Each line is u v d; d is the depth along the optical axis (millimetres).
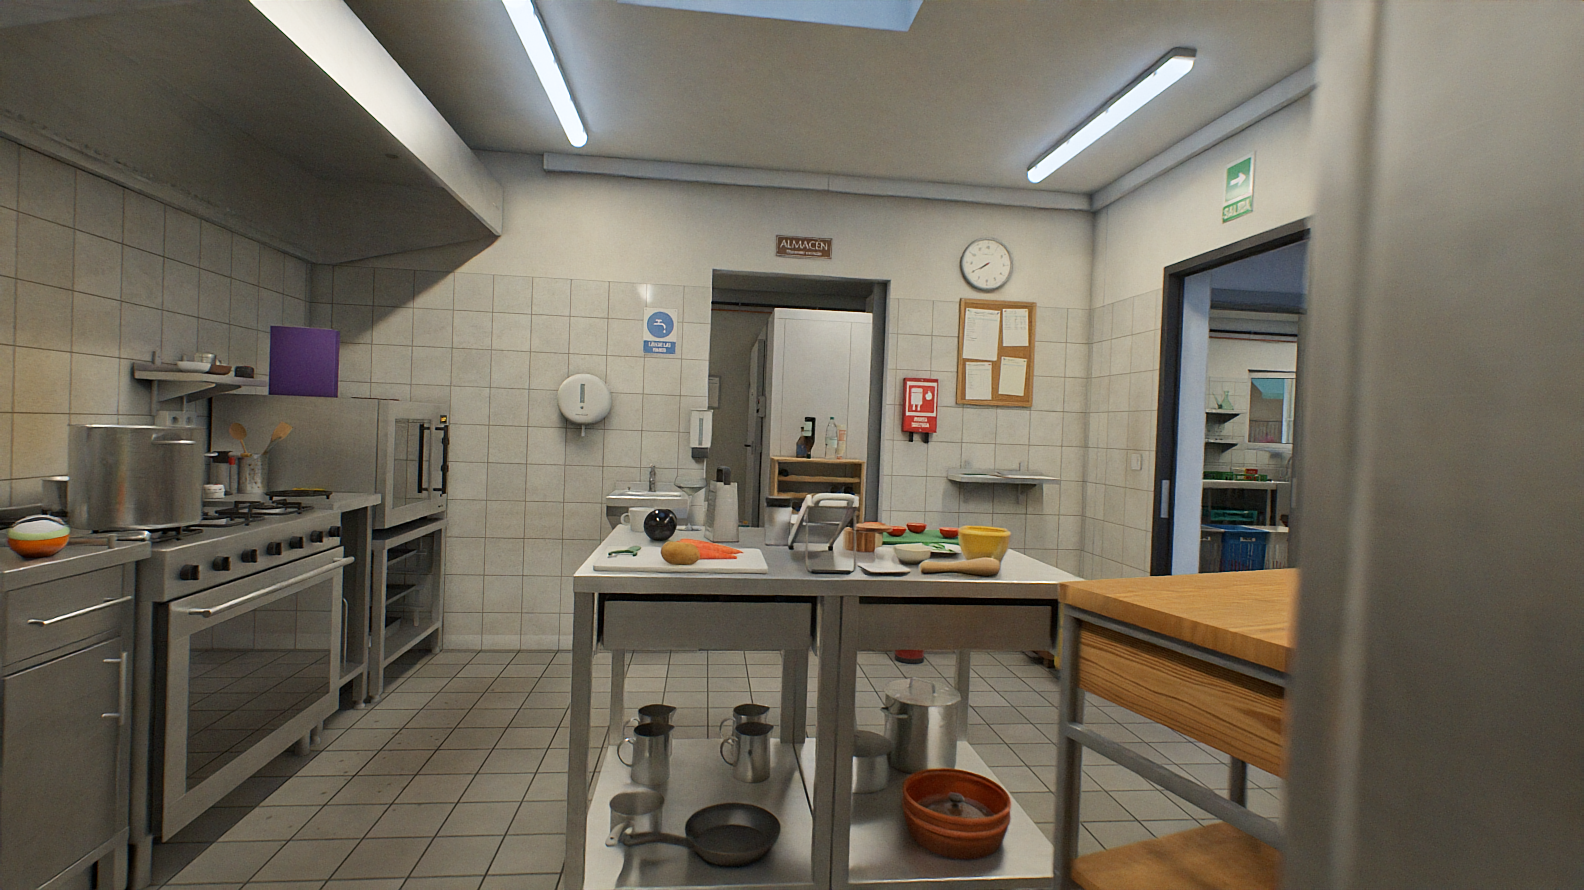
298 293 3749
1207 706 1097
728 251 4092
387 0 2550
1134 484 3826
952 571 1805
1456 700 464
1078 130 3343
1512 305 440
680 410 4077
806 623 1794
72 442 1872
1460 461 467
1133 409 3859
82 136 2393
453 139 3159
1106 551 4067
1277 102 2884
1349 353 553
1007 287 4273
